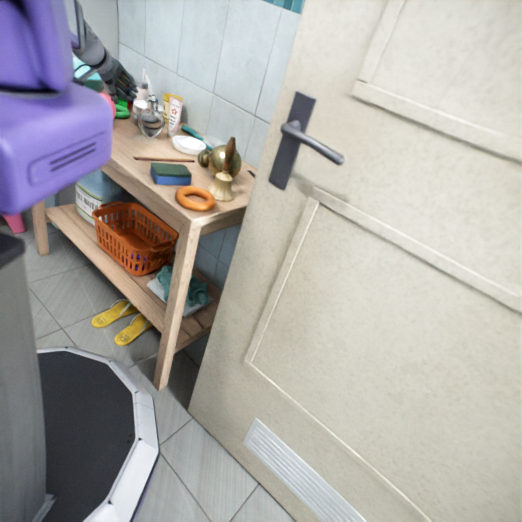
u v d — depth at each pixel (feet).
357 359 2.342
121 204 4.798
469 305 1.809
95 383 3.142
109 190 4.790
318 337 2.475
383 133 1.765
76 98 1.460
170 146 3.671
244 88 3.692
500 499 2.109
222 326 3.083
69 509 2.459
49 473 2.572
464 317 1.844
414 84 1.618
